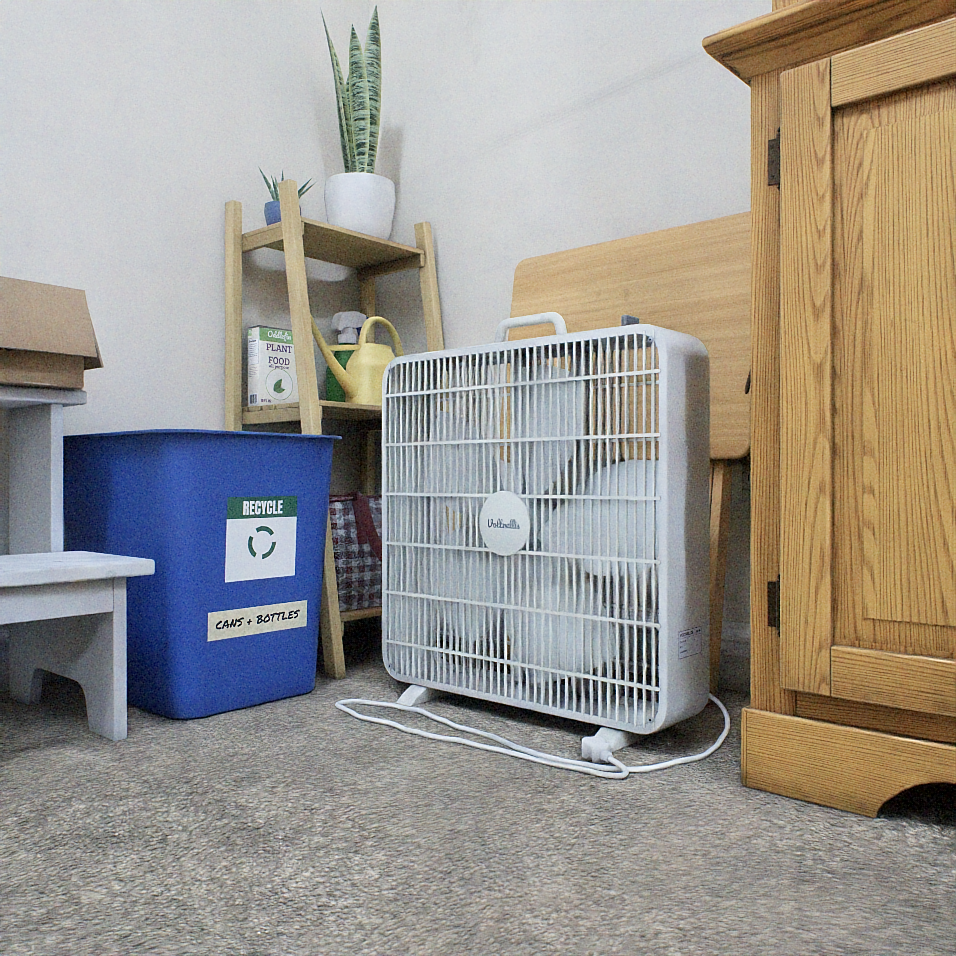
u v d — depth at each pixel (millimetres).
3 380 1138
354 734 1139
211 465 1199
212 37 1665
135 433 1202
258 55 1742
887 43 834
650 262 1421
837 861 761
